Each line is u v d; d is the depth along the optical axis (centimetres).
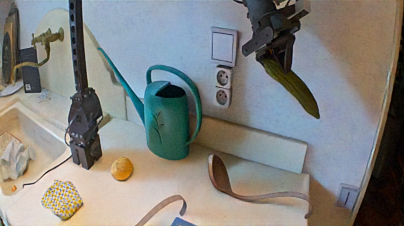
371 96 57.5
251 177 71.7
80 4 56.3
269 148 74.1
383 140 198.2
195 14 72.6
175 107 70.8
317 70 62.9
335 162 68.3
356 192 66.3
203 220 57.8
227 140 79.4
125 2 81.4
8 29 123.0
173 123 72.3
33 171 85.4
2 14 128.9
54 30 100.6
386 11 48.3
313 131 68.7
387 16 48.6
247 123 77.0
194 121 82.3
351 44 56.3
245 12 66.4
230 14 68.3
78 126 64.3
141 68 87.4
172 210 59.8
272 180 70.6
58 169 66.9
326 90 63.4
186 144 76.2
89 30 92.1
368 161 62.6
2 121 98.5
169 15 76.2
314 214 76.9
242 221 57.8
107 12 86.3
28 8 113.4
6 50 123.0
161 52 81.8
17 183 76.6
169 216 58.1
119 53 89.8
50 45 105.7
